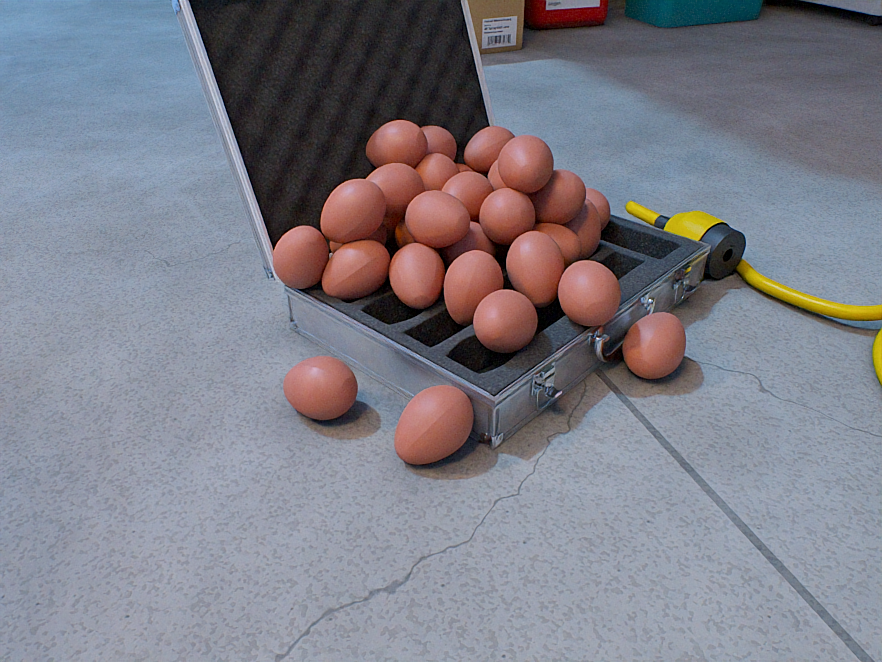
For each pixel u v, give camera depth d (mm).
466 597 527
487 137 921
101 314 869
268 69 795
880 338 763
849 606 513
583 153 1296
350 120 870
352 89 866
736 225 1036
